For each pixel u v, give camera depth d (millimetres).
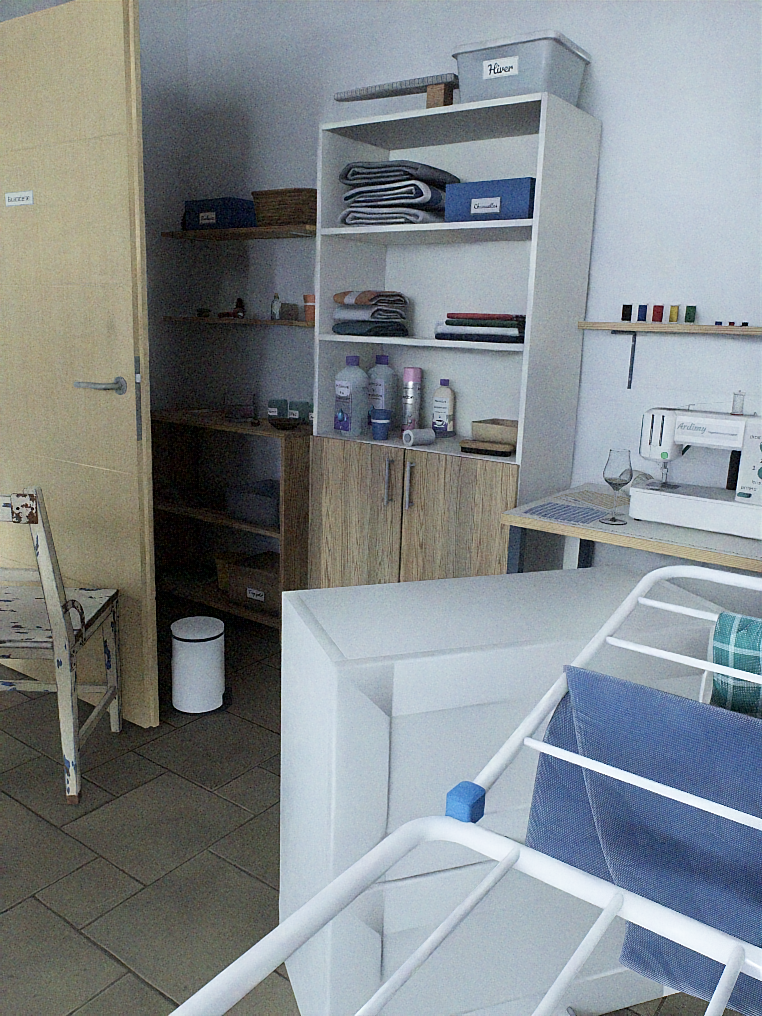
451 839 549
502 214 2353
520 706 1321
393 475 2657
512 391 2787
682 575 833
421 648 1270
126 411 2319
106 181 2209
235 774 2302
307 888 1420
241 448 3648
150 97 3351
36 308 2476
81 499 2506
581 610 1464
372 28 2914
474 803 551
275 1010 1524
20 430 2628
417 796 1294
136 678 2498
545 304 2364
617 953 1520
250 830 2054
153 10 3299
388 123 2516
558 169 2295
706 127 2325
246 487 3382
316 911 465
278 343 3418
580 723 658
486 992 1434
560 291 2430
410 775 1281
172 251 3560
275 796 2203
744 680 730
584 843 701
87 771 2295
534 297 2301
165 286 3560
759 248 2294
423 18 2790
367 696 1217
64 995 1542
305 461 3096
